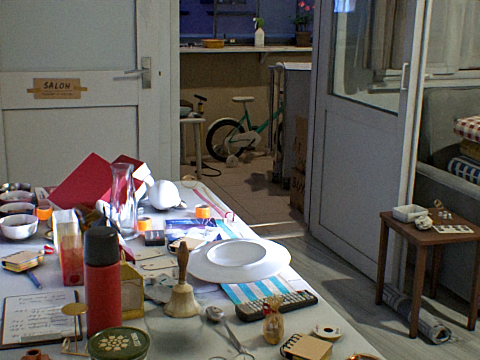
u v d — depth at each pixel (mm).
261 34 5571
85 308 1253
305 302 1485
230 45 5651
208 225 1977
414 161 3056
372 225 3354
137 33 3188
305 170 4325
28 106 3127
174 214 2070
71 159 3270
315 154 3887
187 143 5723
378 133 3235
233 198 4653
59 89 3146
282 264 1592
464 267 3042
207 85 5643
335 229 3711
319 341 1304
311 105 4006
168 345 1320
